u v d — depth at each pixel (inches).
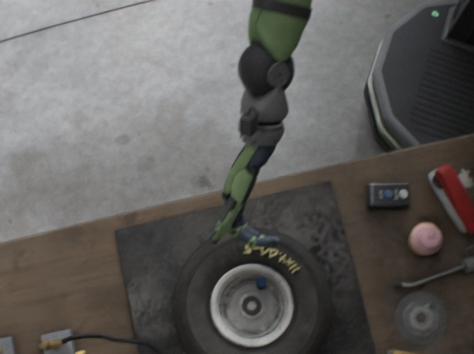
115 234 42.53
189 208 42.40
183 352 40.45
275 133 29.90
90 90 81.12
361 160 41.95
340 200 41.57
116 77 81.13
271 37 27.16
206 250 37.64
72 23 83.35
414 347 39.33
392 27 68.23
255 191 42.20
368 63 78.38
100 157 79.20
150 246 41.95
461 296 39.65
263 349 36.50
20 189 79.42
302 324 36.32
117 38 82.23
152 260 41.76
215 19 81.45
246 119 27.03
